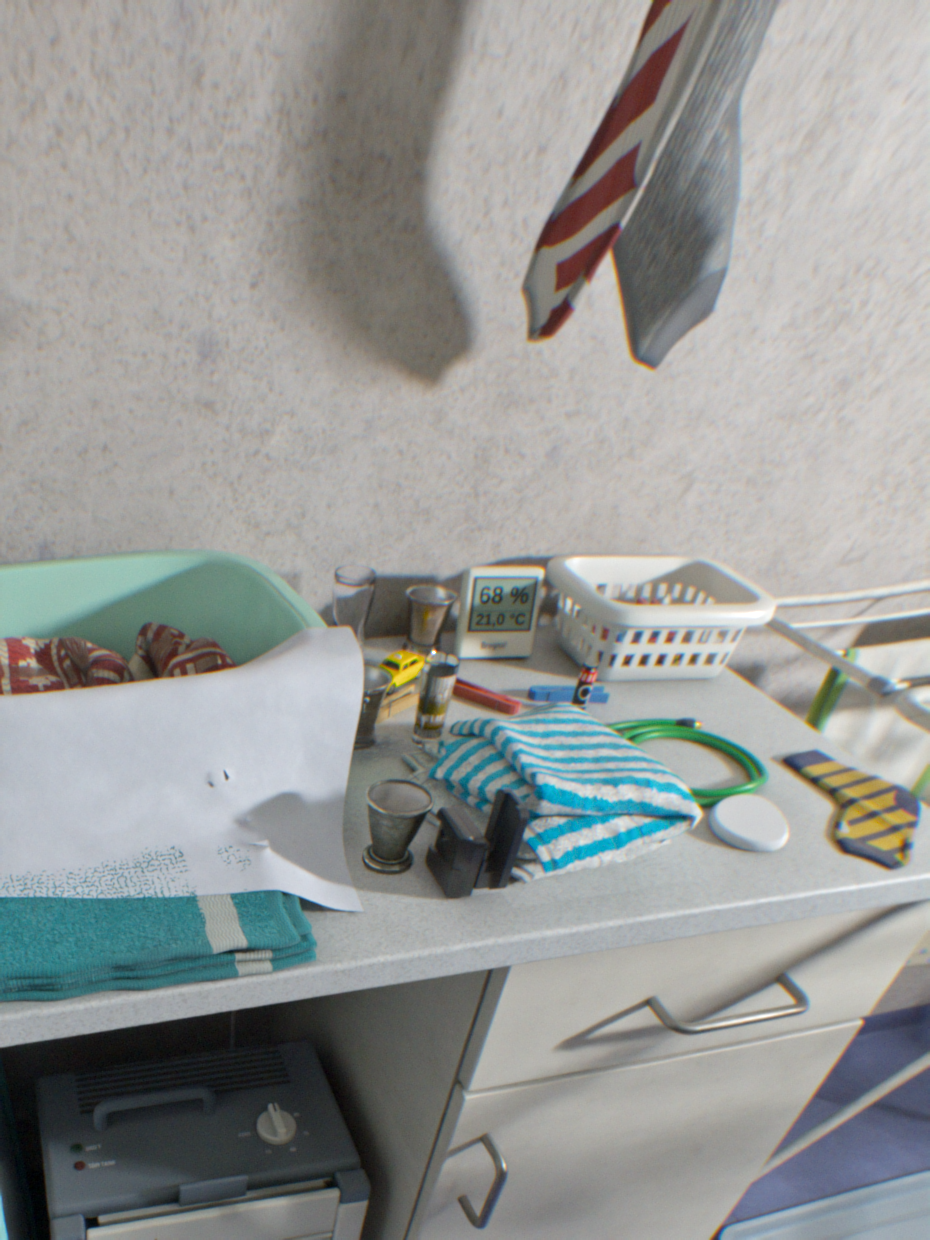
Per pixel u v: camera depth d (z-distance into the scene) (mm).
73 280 718
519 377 841
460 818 646
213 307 751
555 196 762
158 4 652
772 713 881
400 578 955
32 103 658
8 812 652
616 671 900
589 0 715
